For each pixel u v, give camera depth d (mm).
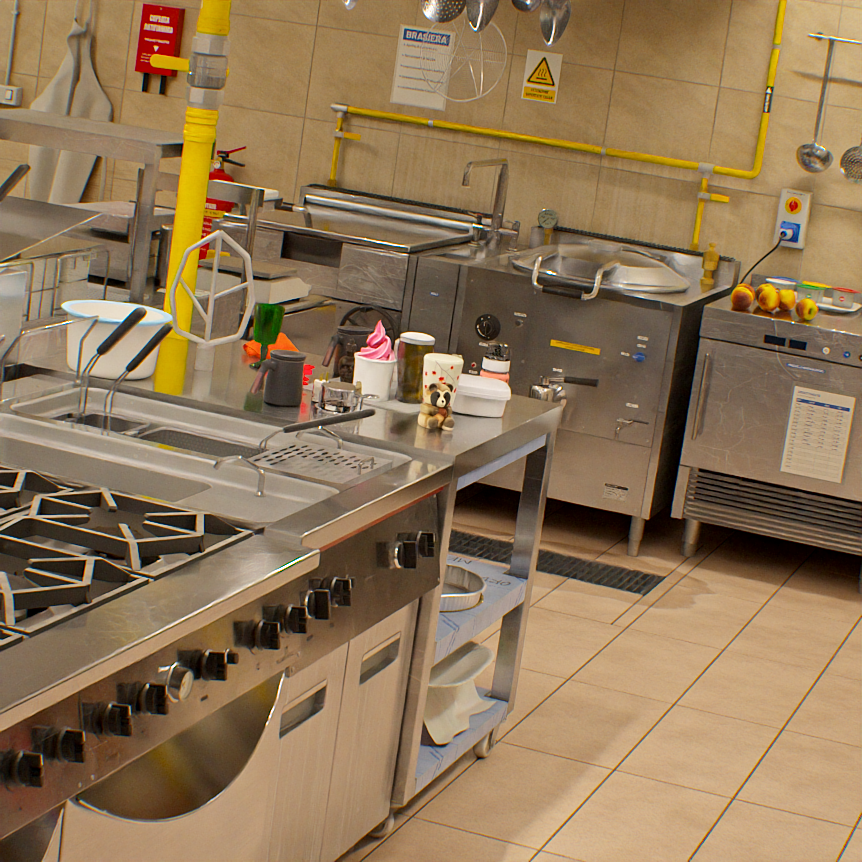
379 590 4336
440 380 4939
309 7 8690
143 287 5755
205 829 3711
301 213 8252
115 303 5068
